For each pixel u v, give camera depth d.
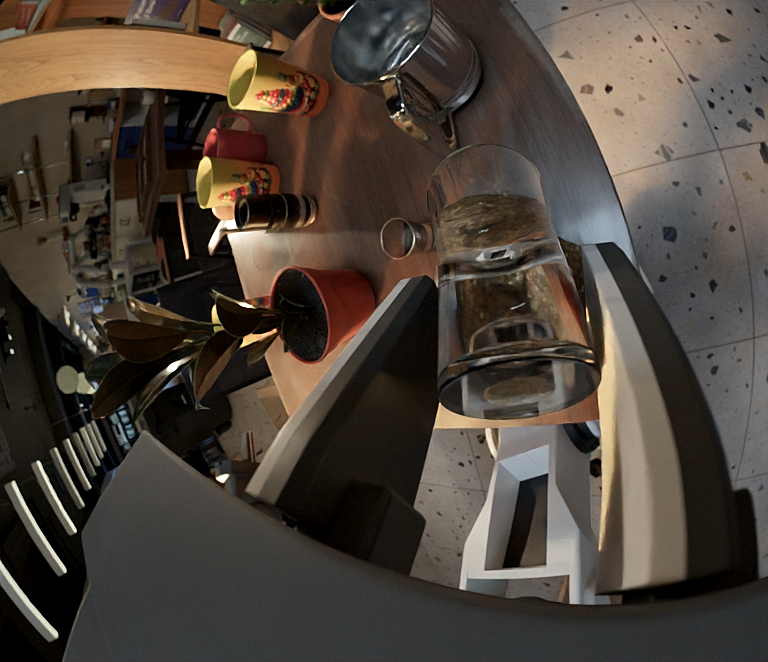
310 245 0.431
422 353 0.062
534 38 0.184
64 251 2.298
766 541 0.457
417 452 0.056
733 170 0.452
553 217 0.240
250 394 2.632
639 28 0.437
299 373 0.548
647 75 0.507
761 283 0.484
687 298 0.664
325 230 0.404
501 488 0.362
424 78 0.187
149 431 2.242
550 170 0.228
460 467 1.371
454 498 1.458
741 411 0.587
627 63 0.527
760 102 0.283
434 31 0.148
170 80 0.561
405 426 0.053
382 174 0.327
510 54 0.203
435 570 1.806
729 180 0.473
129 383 0.169
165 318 0.236
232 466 0.380
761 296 0.492
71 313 4.406
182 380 4.872
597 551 0.226
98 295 4.618
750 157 0.394
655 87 0.510
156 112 0.872
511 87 0.217
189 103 1.244
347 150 0.344
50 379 3.077
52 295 3.166
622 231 0.208
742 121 0.364
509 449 0.392
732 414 0.612
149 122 0.949
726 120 0.403
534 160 0.233
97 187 1.709
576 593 0.178
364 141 0.326
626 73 0.545
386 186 0.329
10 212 1.029
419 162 0.297
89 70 0.297
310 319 0.331
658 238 0.677
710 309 0.621
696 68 0.389
